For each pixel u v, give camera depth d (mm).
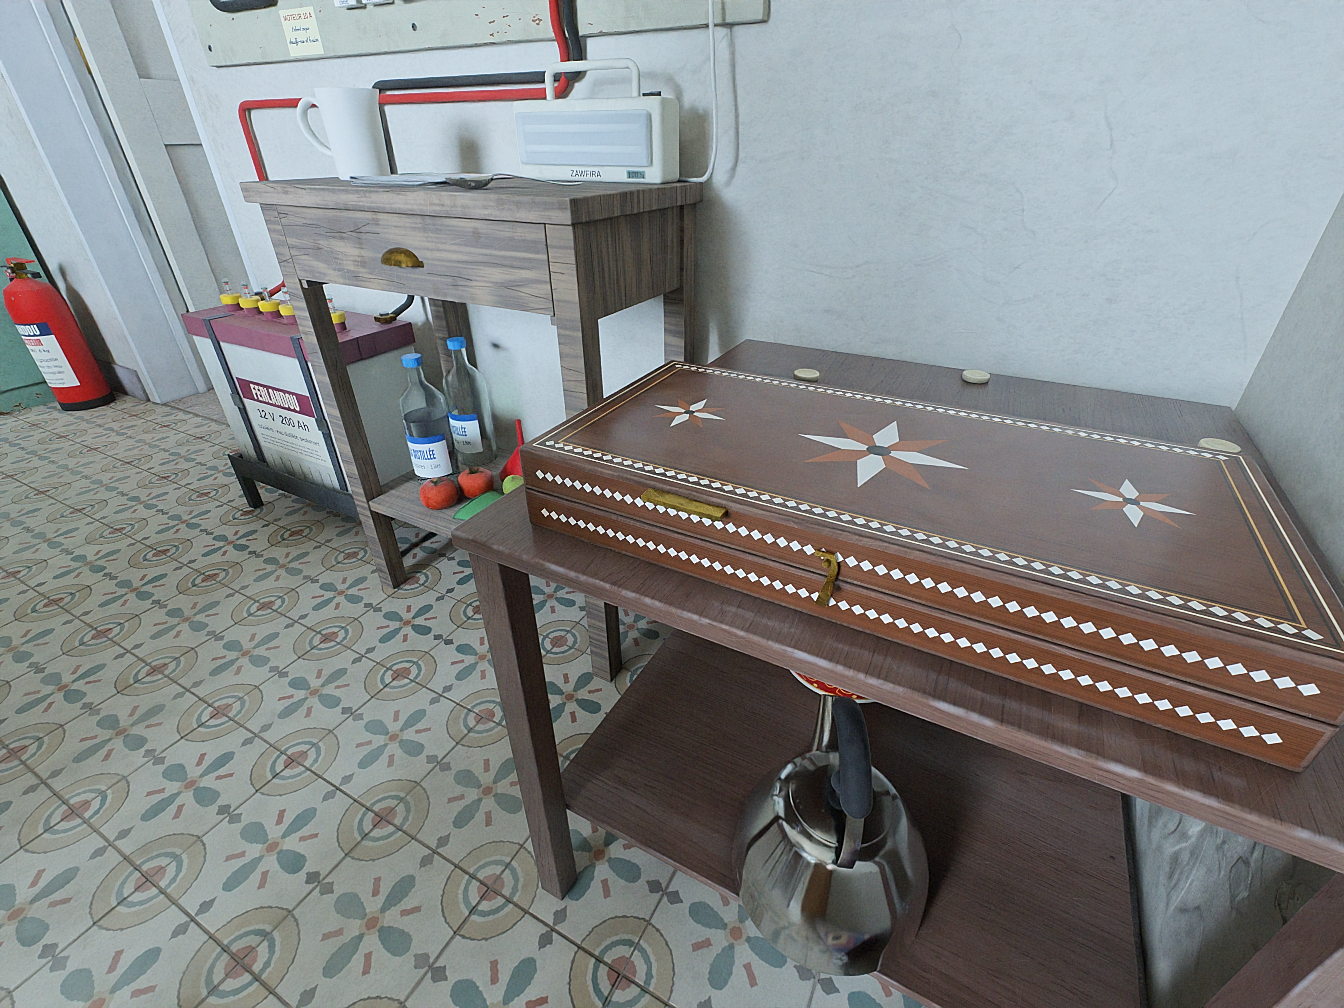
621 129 844
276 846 842
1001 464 446
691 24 848
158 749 976
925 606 367
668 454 462
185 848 840
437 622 1230
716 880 648
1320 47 610
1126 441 480
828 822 563
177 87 2040
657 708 843
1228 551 352
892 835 567
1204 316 745
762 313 1007
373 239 867
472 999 692
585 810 716
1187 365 774
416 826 865
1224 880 525
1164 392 798
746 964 720
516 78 1001
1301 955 334
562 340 789
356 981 707
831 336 970
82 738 994
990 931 606
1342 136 630
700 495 410
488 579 522
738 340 1049
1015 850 675
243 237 1566
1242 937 482
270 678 1105
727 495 408
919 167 813
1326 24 602
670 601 424
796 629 400
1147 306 766
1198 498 404
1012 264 813
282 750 975
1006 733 335
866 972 570
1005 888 641
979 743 794
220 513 1590
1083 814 711
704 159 939
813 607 406
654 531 444
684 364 645
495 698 1062
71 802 898
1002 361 871
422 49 1071
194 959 726
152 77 1988
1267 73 634
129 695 1070
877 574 371
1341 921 313
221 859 827
